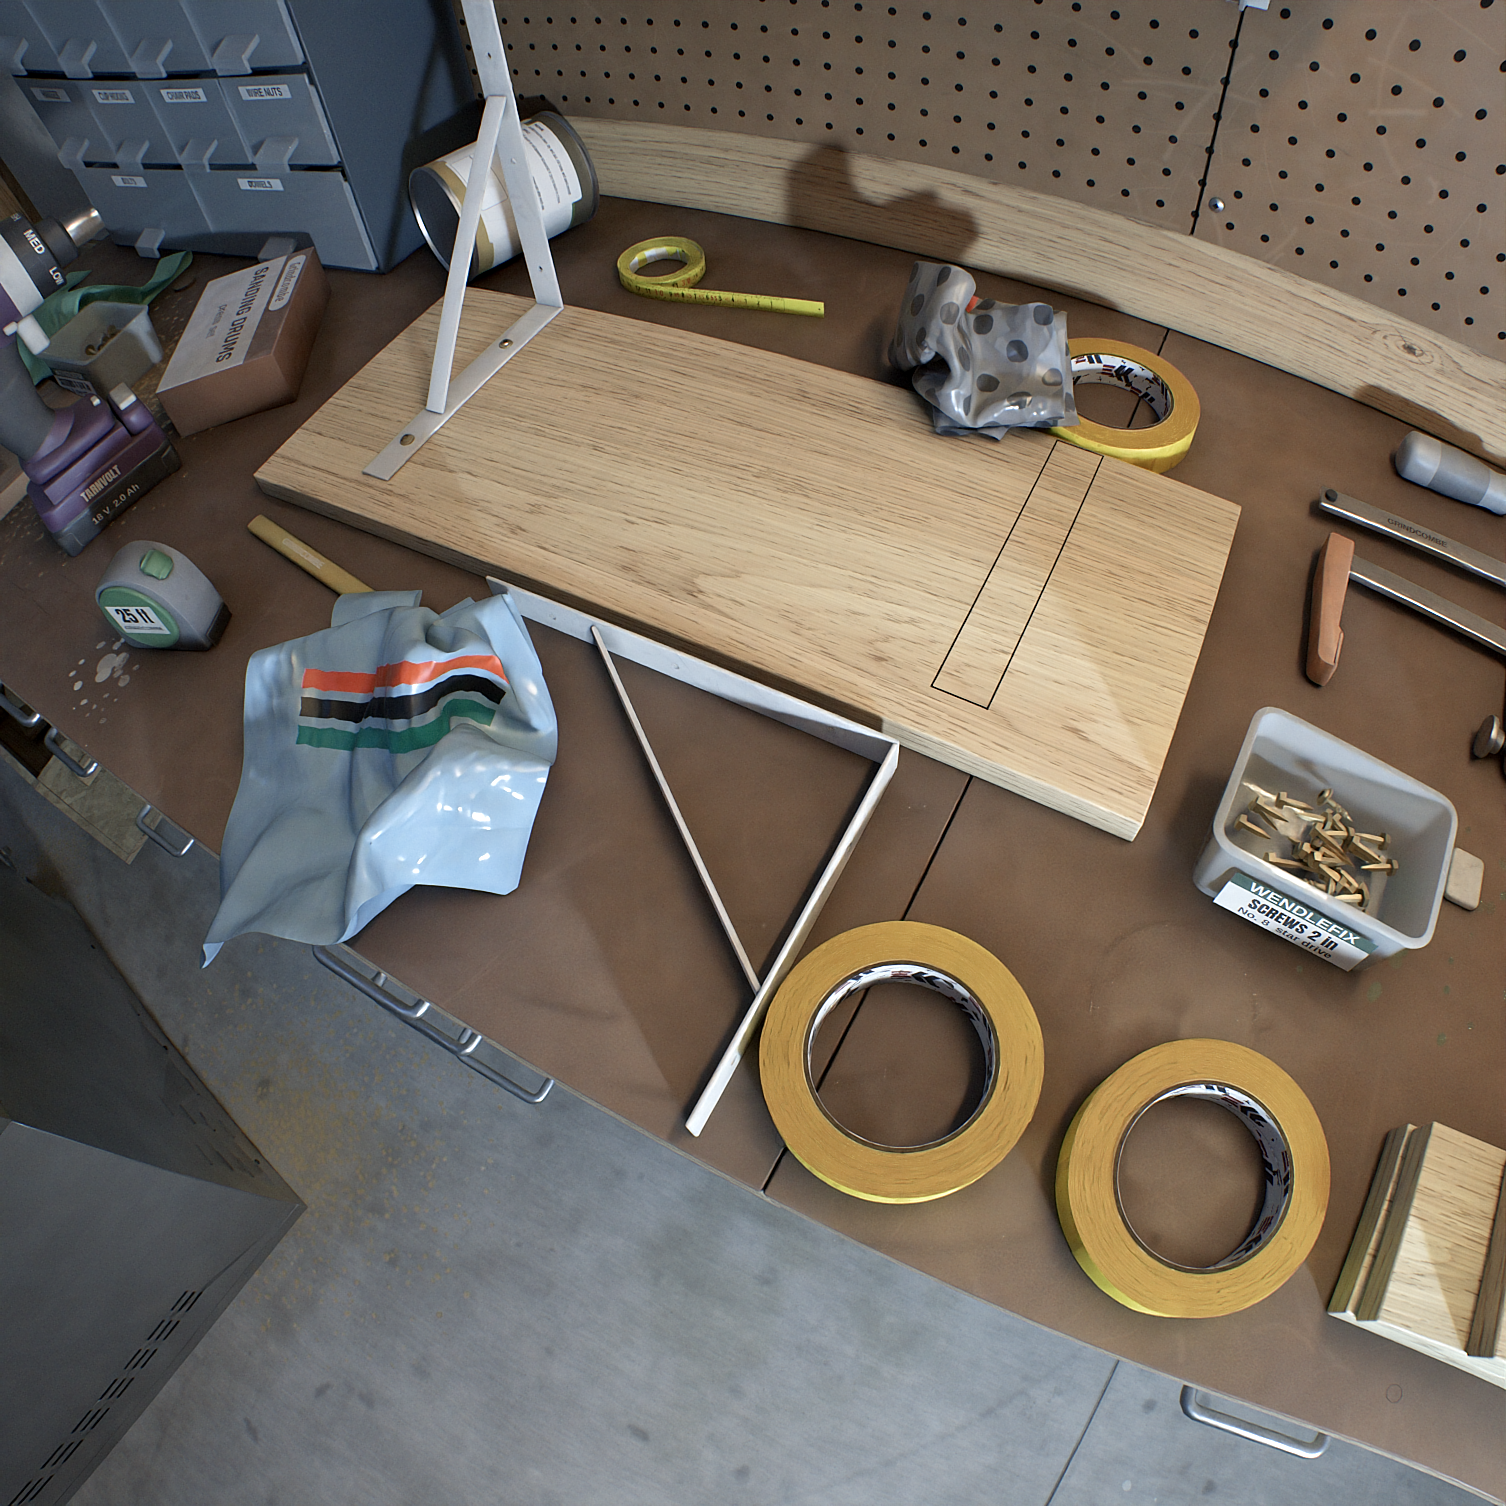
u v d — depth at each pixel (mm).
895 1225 370
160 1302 983
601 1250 1176
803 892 445
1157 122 511
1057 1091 392
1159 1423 1012
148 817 1482
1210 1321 337
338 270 764
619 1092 403
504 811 434
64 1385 874
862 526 528
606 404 596
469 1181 1226
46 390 704
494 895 452
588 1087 405
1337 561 501
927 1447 1027
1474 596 512
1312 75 433
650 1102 401
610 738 492
